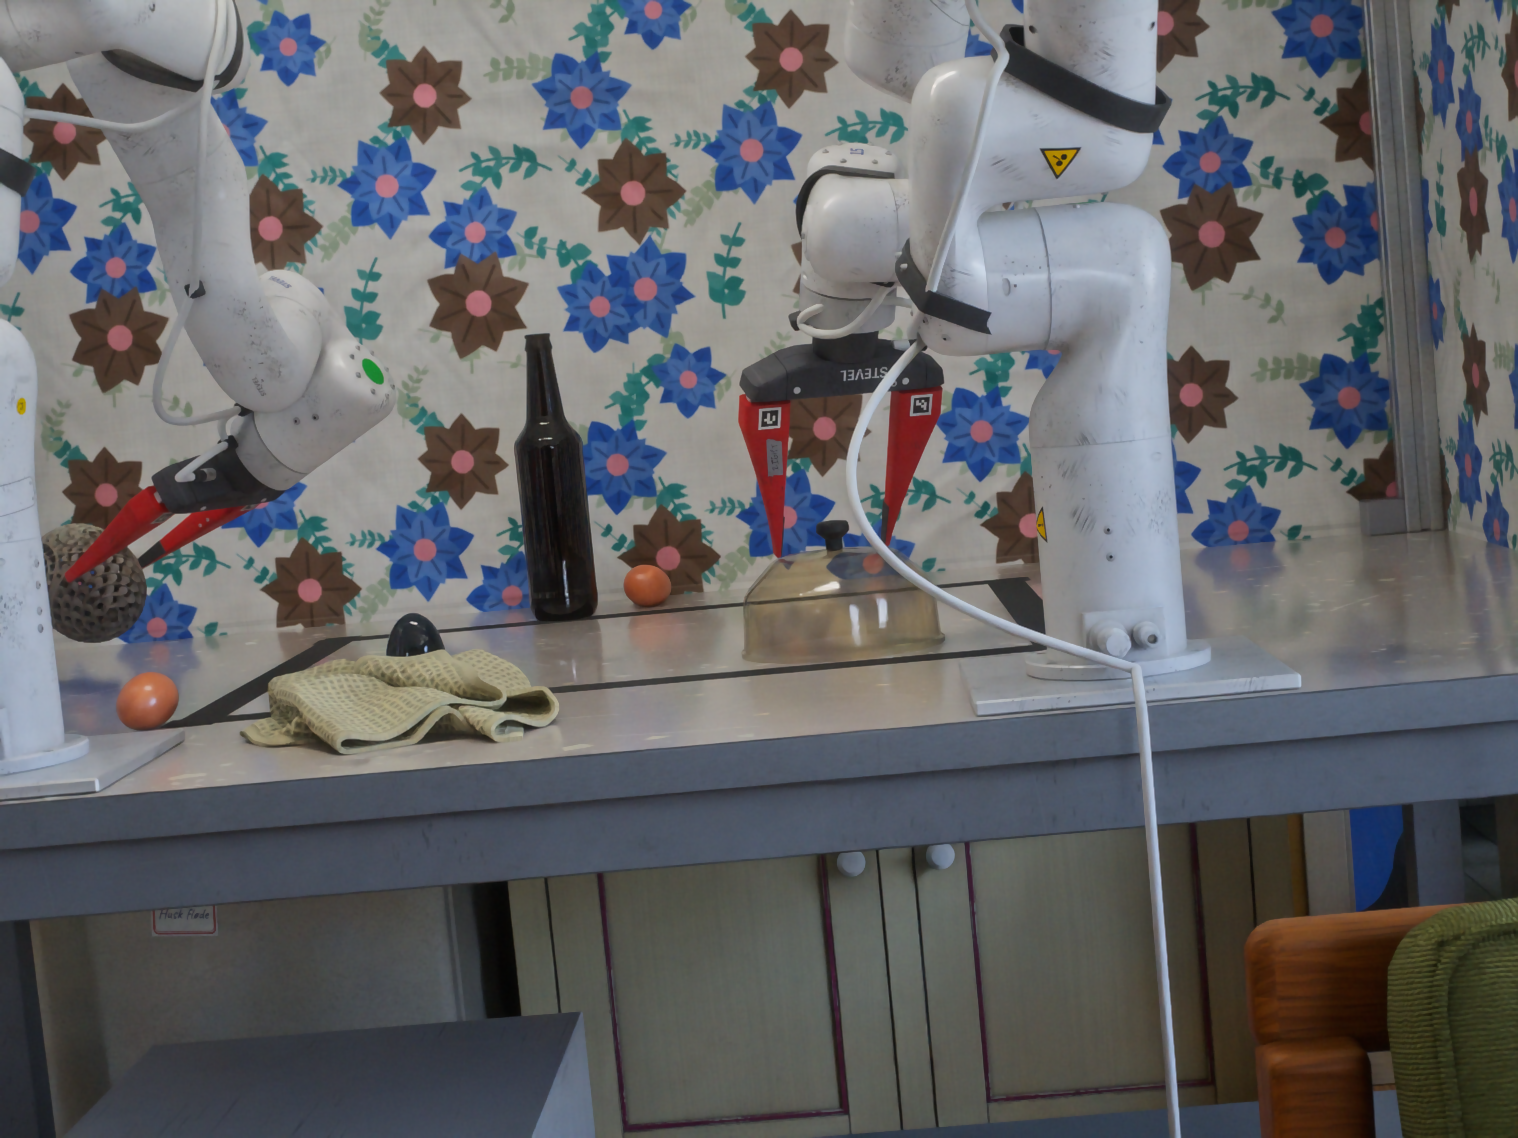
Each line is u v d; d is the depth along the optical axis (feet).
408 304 8.224
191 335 6.169
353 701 5.562
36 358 8.285
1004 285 5.064
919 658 5.995
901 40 5.221
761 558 8.262
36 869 5.069
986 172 4.915
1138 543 5.128
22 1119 8.336
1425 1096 3.061
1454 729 4.939
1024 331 5.119
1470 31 7.187
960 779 4.984
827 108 8.115
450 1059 6.575
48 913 5.077
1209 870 9.077
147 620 8.355
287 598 8.331
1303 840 10.466
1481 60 7.098
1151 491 5.136
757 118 8.126
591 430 8.242
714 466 8.239
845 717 5.146
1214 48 8.053
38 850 5.065
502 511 8.278
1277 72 8.053
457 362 8.236
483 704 5.442
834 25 8.089
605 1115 9.257
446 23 8.133
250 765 5.250
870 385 6.102
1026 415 8.187
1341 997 3.325
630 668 6.343
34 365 5.356
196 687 6.836
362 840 5.039
